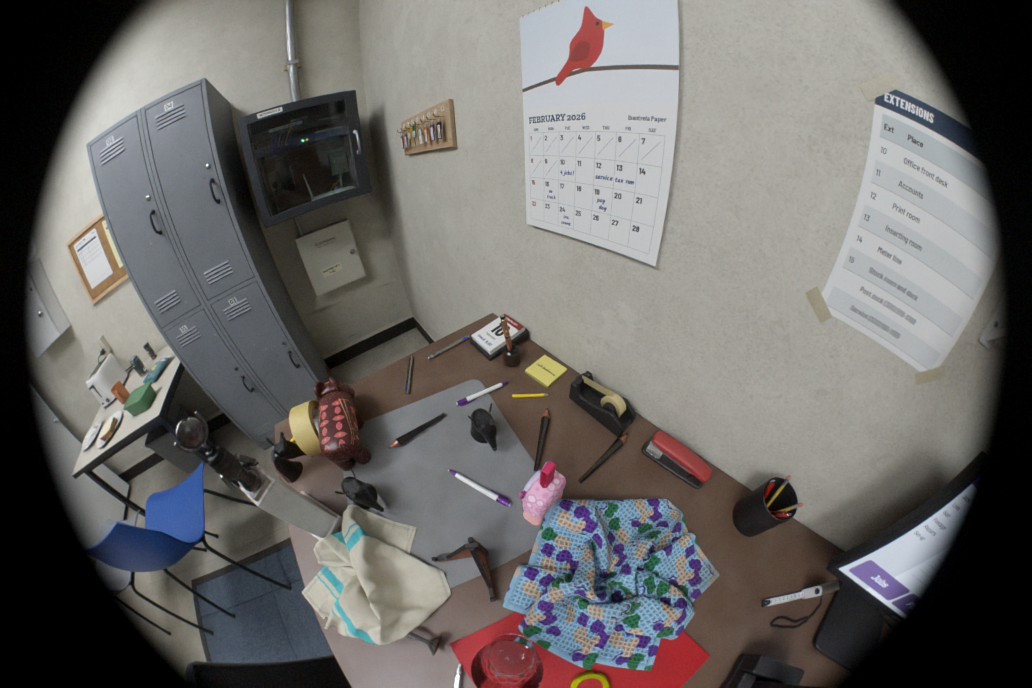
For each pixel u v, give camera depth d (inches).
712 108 8.65
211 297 27.79
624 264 17.25
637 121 11.67
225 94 22.78
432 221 39.17
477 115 21.47
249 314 33.93
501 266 29.30
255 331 35.63
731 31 5.66
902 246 3.73
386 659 6.63
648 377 19.32
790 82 5.16
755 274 10.60
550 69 13.59
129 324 21.41
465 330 32.32
